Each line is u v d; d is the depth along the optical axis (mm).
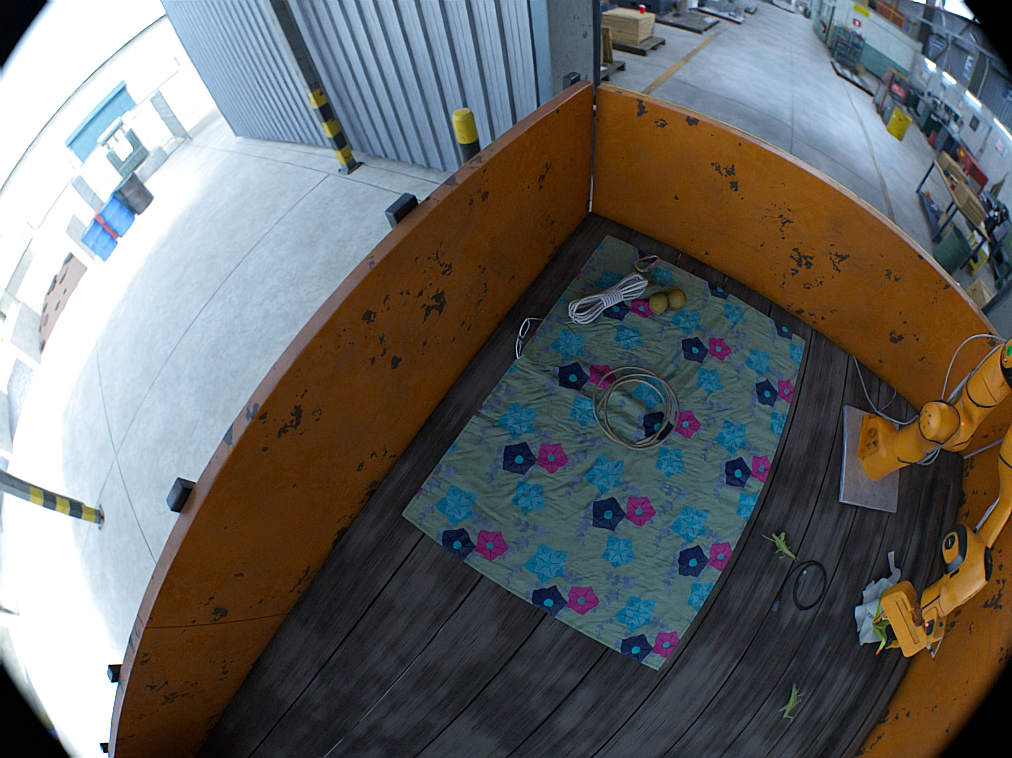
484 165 662
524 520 865
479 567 826
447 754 587
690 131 769
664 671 642
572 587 779
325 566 854
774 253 890
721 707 553
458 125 1631
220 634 545
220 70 2869
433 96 2118
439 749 596
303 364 535
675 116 758
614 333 1048
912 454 536
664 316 1046
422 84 2056
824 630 573
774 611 648
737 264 1028
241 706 628
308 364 544
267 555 632
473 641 743
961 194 1399
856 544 657
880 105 3395
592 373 996
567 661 695
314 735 604
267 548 624
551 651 713
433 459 958
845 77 4307
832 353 919
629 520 830
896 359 747
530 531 851
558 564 808
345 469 772
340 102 2619
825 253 749
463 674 703
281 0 1475
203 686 503
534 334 1078
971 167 1818
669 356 997
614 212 1207
